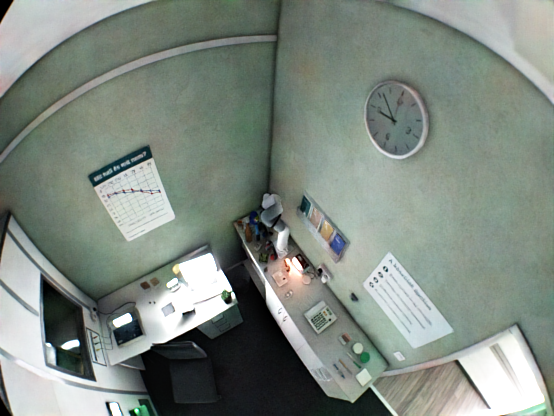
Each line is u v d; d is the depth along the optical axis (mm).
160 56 836
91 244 1186
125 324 1397
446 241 772
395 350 1307
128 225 1372
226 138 1524
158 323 1557
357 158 1082
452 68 497
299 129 1415
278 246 2007
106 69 674
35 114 428
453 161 642
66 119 633
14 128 311
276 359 2140
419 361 1100
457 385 1803
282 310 1829
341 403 1837
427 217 831
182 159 1392
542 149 297
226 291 1698
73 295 1096
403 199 920
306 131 1360
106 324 1383
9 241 390
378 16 625
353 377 1367
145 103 970
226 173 1744
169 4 672
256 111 1528
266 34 1139
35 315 486
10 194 416
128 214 1321
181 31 828
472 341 704
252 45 1146
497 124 434
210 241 2166
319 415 1741
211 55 1042
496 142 460
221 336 2223
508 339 1250
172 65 935
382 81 774
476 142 532
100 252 1289
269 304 2239
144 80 879
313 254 1901
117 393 999
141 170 1211
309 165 1474
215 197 1834
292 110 1397
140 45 730
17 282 394
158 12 667
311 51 1025
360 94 901
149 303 1644
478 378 1643
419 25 512
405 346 1197
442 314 871
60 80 478
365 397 1876
